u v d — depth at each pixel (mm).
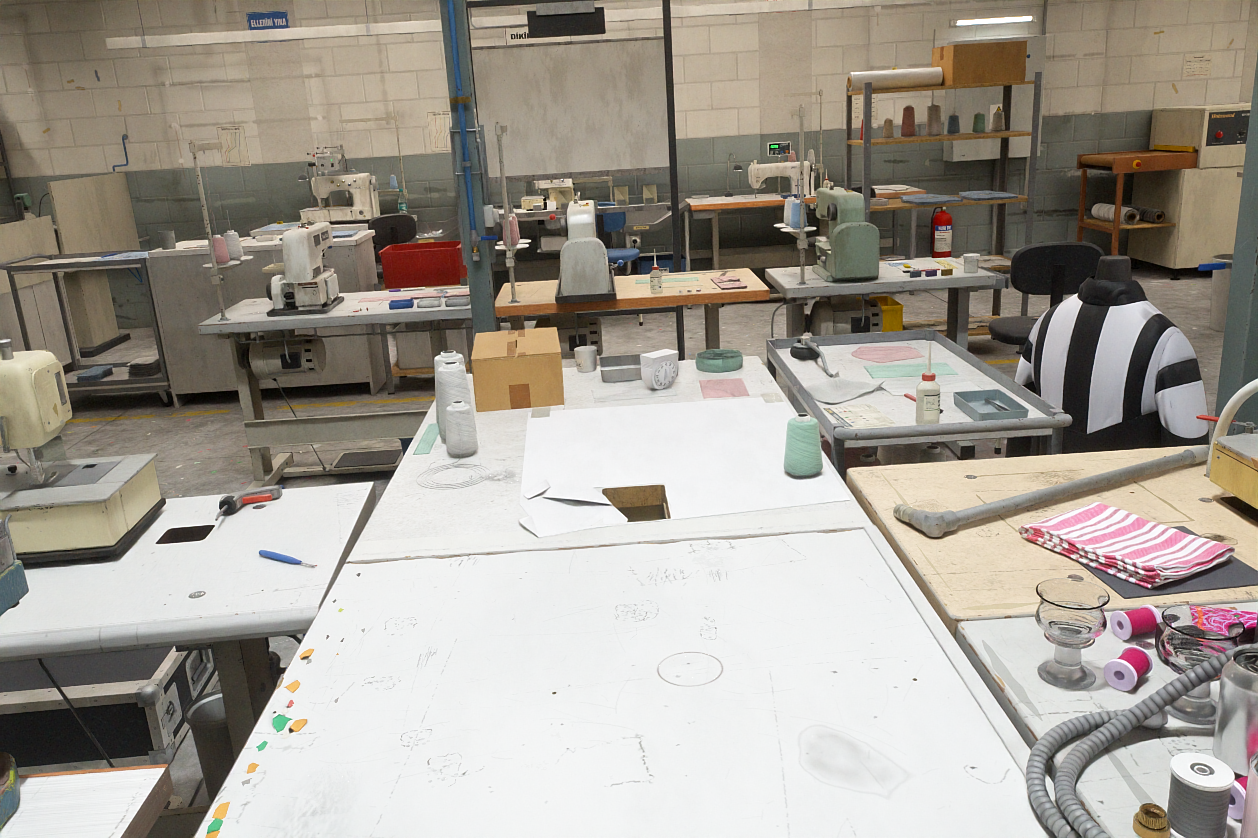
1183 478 1730
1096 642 1241
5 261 5522
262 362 3949
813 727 1125
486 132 5417
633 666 1270
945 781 1025
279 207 7878
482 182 3615
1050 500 1650
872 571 1485
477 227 3649
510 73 5335
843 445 1985
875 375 2424
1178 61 7801
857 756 1072
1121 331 2877
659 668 1262
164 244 5451
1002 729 1093
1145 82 7840
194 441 5024
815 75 7740
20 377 1663
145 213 7859
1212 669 1027
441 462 2071
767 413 2262
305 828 1012
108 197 7288
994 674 1187
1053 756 1036
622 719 1161
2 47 7486
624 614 1402
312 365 3973
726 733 1124
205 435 5113
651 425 2225
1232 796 942
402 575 1564
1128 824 935
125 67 7552
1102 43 7744
